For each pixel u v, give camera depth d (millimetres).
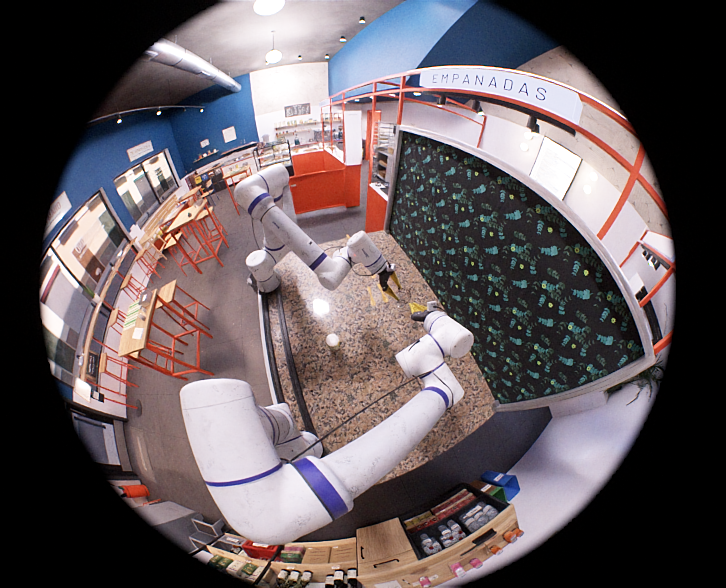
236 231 3056
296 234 694
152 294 889
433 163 866
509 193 515
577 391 254
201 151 3488
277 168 675
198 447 97
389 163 3652
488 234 712
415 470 1024
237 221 3292
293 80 2902
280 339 1084
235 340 1772
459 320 1102
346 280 1385
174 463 583
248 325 1902
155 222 2476
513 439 1014
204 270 2425
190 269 2443
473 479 832
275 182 685
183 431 942
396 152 1093
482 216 709
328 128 4571
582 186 664
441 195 926
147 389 1062
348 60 1843
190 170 3756
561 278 388
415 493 849
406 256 1561
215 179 4335
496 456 943
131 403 771
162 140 1876
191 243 2926
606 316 186
